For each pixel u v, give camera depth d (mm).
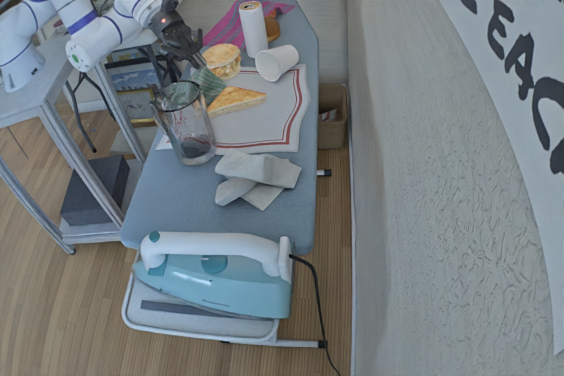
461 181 238
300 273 1549
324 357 1320
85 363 1358
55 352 1386
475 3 176
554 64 103
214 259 548
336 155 1922
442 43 262
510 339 141
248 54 987
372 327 771
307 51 981
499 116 170
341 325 1391
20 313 1515
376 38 684
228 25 1121
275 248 504
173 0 768
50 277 1643
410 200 420
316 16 1823
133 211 713
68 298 1565
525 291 135
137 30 937
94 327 1468
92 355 1383
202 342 1403
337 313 1423
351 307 1432
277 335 1395
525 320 129
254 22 898
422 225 357
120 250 1709
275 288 521
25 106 997
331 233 1649
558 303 100
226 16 1144
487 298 180
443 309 266
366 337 892
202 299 559
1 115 1004
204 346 1392
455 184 252
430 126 321
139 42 1483
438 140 296
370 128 892
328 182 1822
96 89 2296
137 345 1409
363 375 888
